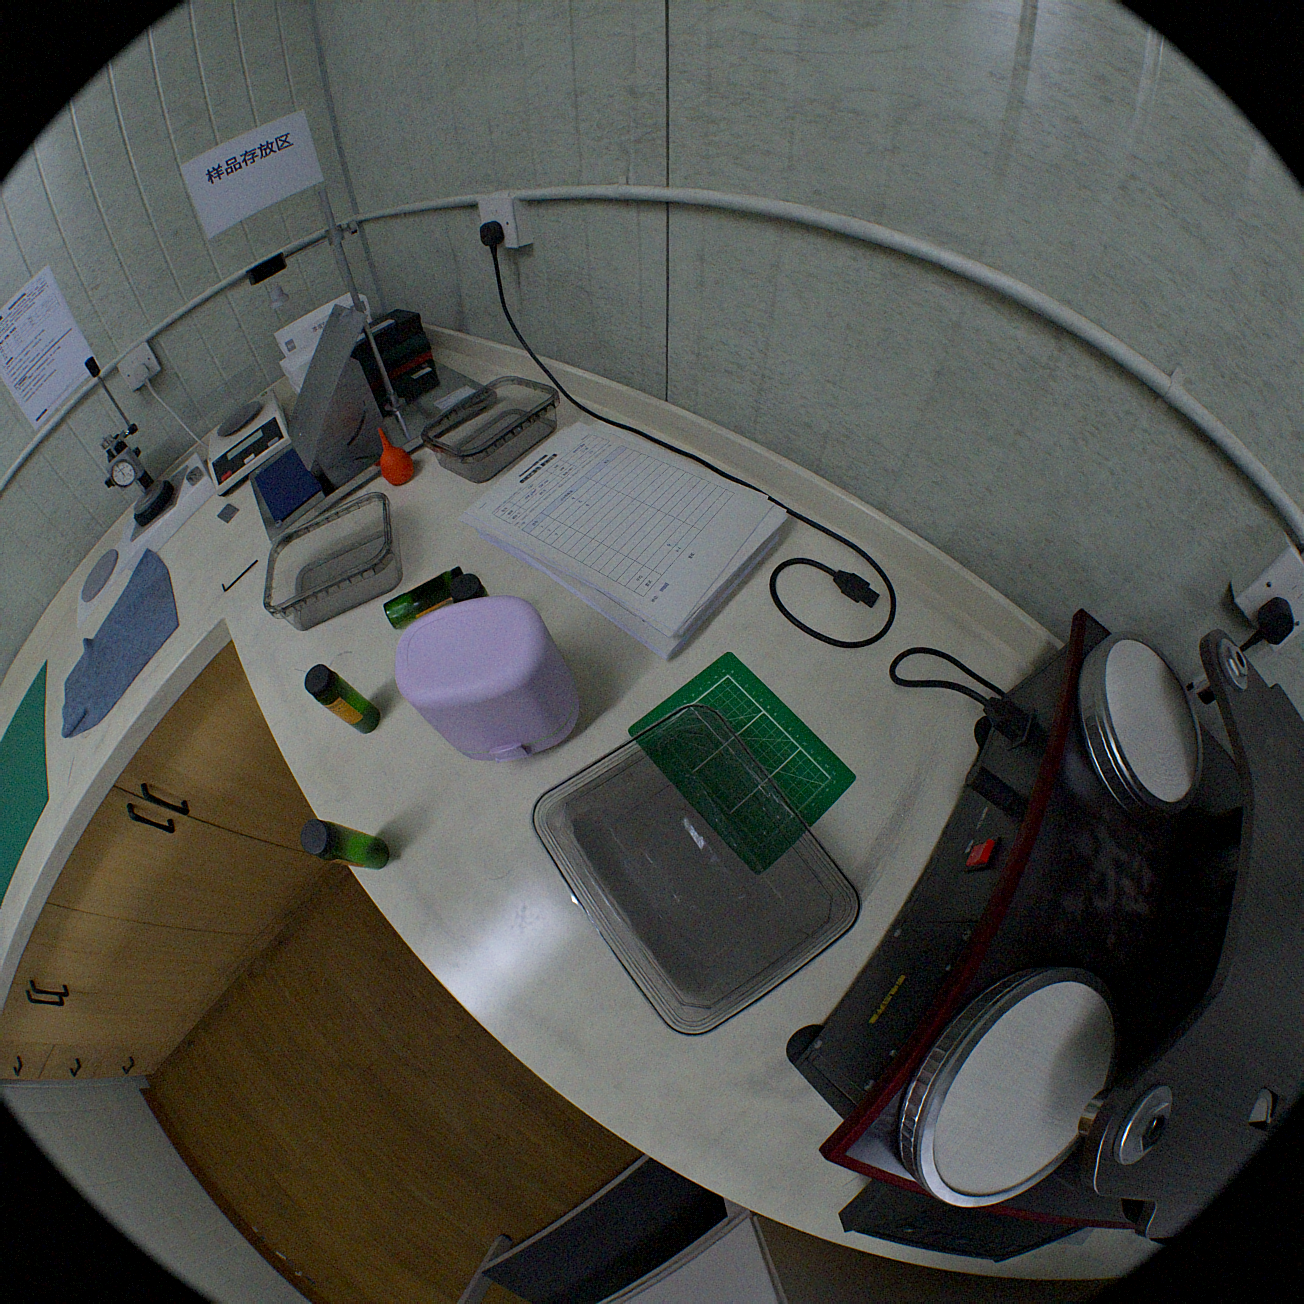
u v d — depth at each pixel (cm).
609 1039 30.0
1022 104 10.6
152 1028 56.4
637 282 50.2
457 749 39.6
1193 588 25.4
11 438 26.9
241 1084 67.8
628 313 55.2
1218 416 15.7
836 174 26.1
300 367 72.5
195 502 65.3
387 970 99.9
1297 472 10.6
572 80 27.8
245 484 68.7
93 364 34.7
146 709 45.0
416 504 60.9
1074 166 12.1
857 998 26.4
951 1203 8.2
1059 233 17.5
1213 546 21.7
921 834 38.1
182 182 29.4
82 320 30.4
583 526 51.0
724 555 48.7
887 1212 13.6
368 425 63.8
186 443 71.4
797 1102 26.1
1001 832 25.8
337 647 49.3
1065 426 28.9
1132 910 17.1
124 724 42.7
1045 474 33.6
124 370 45.7
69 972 30.7
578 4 17.5
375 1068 82.8
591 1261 41.7
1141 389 20.8
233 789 69.7
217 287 54.0
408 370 78.6
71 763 38.0
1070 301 21.0
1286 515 12.6
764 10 13.7
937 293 29.5
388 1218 51.0
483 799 40.9
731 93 23.4
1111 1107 5.6
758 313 43.8
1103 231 14.5
